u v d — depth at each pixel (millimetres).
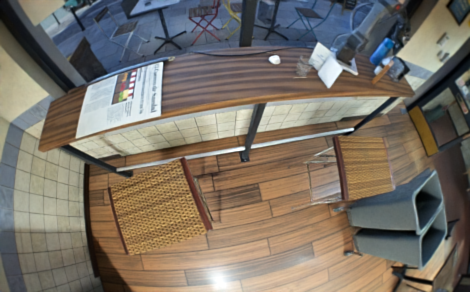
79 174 1270
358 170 724
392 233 779
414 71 850
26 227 493
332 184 1472
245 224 1343
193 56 637
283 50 671
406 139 1703
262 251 1265
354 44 543
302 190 1451
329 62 536
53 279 527
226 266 1213
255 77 601
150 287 1094
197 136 1457
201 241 1282
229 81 590
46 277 473
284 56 655
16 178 507
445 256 970
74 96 572
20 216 468
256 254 1255
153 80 580
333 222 1347
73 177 1171
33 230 549
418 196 792
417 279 753
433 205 604
